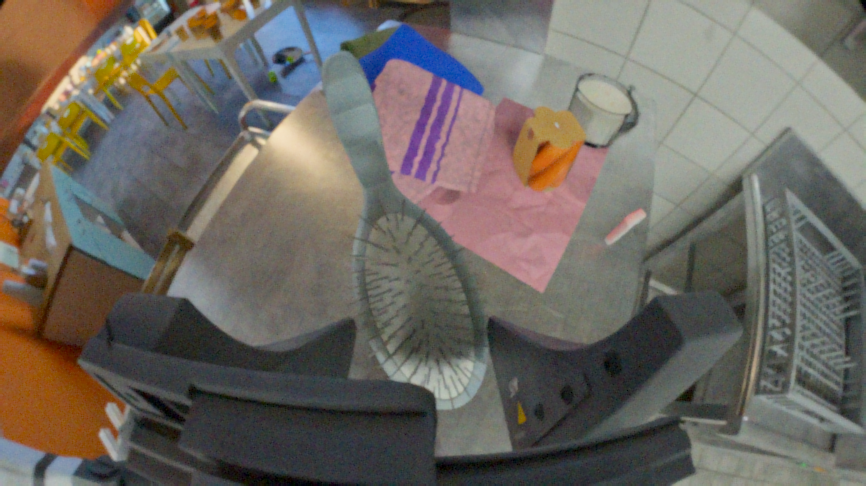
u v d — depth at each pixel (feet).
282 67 7.090
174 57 4.578
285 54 7.163
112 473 0.634
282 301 1.302
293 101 6.416
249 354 0.188
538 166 1.248
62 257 1.939
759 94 1.188
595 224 1.338
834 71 0.576
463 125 1.444
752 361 1.196
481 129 1.480
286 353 0.247
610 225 1.331
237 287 1.340
